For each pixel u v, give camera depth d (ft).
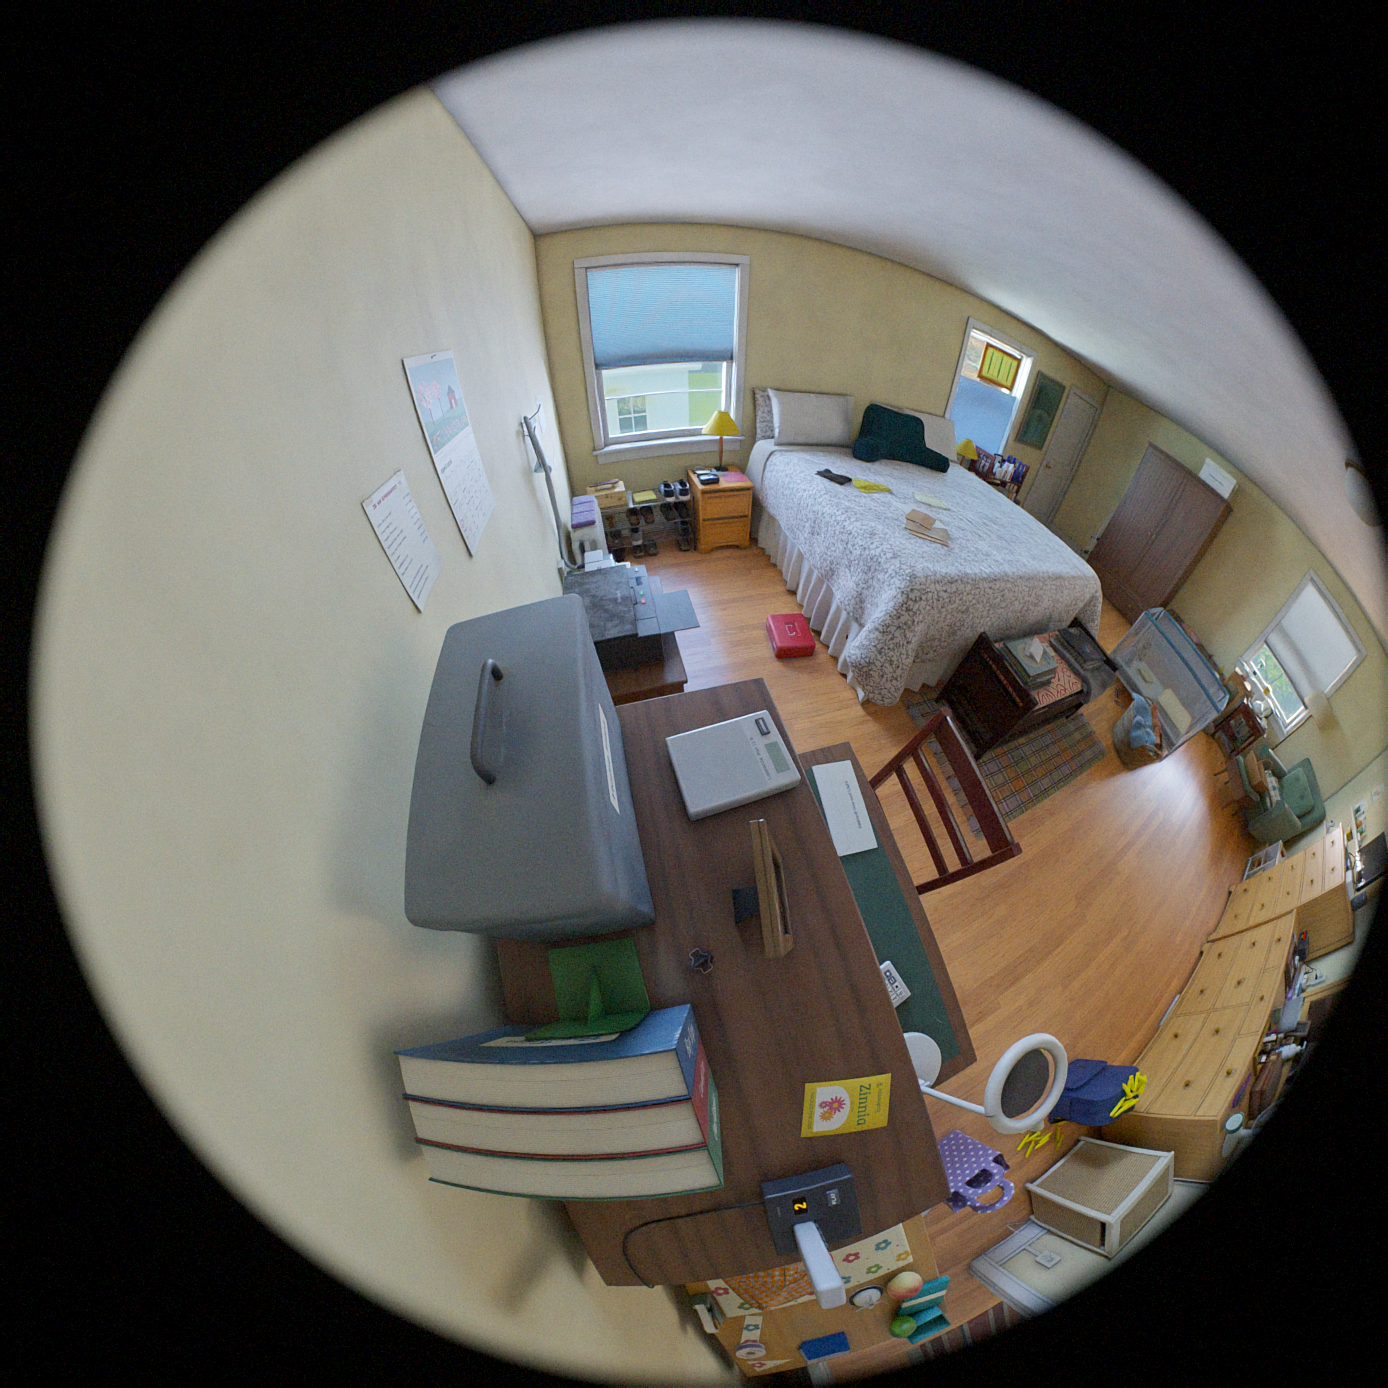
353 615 0.984
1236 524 3.833
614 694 4.028
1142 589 8.020
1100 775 5.544
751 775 1.756
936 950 2.197
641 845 1.644
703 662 7.022
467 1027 0.975
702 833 1.686
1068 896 4.239
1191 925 3.136
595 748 1.041
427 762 0.898
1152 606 7.750
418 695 1.411
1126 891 4.041
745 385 7.117
